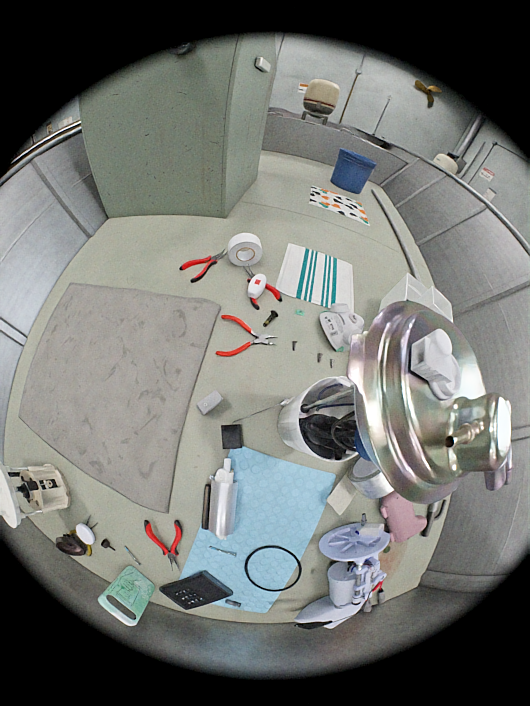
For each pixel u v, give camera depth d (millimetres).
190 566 213
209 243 492
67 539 127
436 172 583
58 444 242
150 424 302
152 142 262
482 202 347
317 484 315
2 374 203
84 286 384
